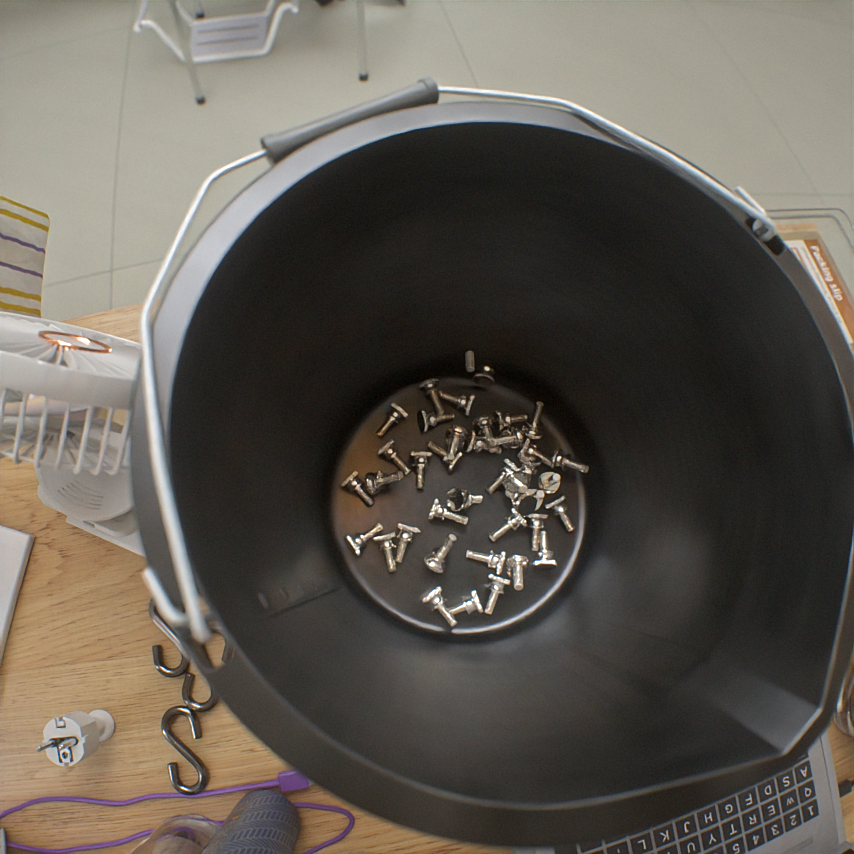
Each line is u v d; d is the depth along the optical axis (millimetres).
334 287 301
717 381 293
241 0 1696
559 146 255
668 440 344
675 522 327
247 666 167
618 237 292
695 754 179
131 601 414
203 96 1500
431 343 420
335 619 296
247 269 230
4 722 375
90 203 1384
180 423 199
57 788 364
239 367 250
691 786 164
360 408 446
